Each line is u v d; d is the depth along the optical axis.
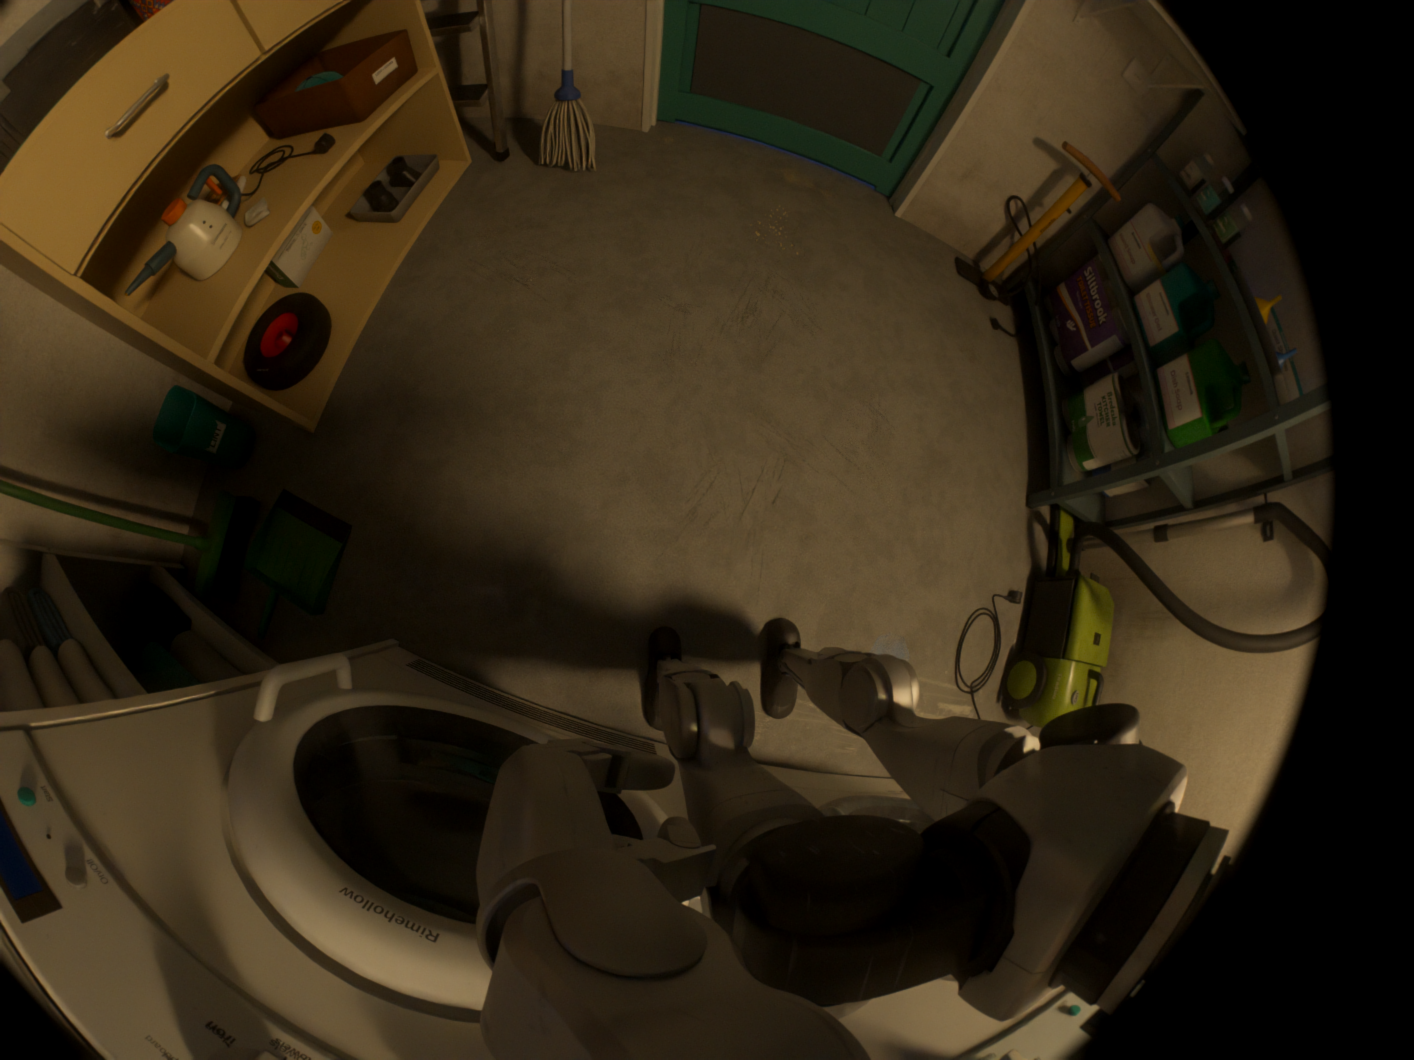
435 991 0.106
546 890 0.074
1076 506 0.623
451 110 0.802
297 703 0.331
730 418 0.847
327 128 0.631
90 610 0.540
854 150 0.875
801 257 0.927
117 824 0.094
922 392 0.835
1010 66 0.291
